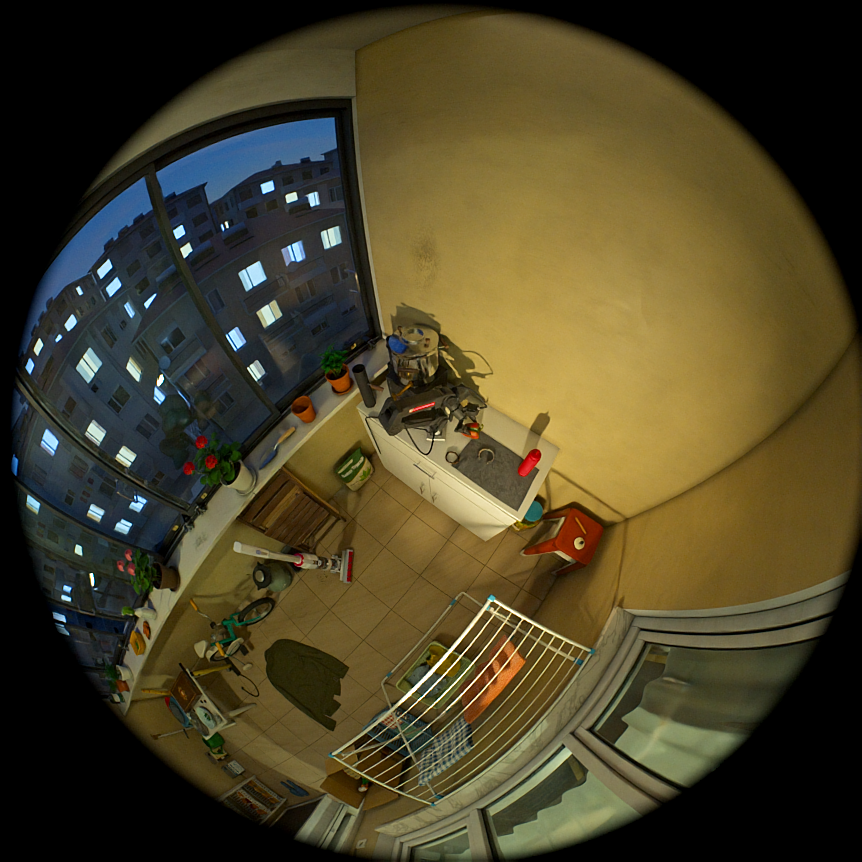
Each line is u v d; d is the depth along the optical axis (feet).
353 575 5.035
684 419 1.908
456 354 3.773
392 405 2.803
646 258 1.239
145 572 1.332
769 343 0.677
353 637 4.215
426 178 1.747
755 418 1.117
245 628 3.827
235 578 3.781
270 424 3.479
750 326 0.793
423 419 3.197
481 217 1.889
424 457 3.743
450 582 5.040
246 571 4.074
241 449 3.138
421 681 1.892
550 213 1.488
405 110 0.997
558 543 3.938
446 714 3.181
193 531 2.490
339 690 3.363
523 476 3.511
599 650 1.962
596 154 0.784
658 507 2.896
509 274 2.261
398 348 3.176
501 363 3.329
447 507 5.109
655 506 2.997
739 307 0.804
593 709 1.336
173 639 1.933
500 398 3.875
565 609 3.593
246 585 4.210
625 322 1.809
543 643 2.533
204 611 2.965
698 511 1.907
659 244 1.063
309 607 4.491
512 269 2.193
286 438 3.457
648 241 1.116
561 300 2.121
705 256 0.809
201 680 2.250
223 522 2.661
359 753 1.775
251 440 3.257
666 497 2.728
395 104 0.929
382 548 5.424
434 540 5.562
